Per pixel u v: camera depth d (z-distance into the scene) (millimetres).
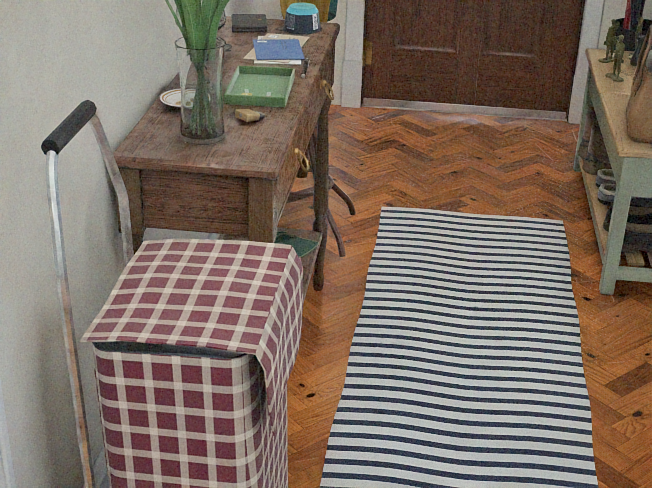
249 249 1795
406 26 4363
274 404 1586
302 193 3272
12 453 1640
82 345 1939
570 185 3858
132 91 2118
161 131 2052
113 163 1728
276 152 1974
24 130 1581
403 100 4508
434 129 4323
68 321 1546
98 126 1670
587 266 3301
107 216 2025
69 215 1811
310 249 2905
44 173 1678
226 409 1570
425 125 4361
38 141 1641
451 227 3492
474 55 4380
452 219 3546
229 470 1621
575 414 2587
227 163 1921
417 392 2653
